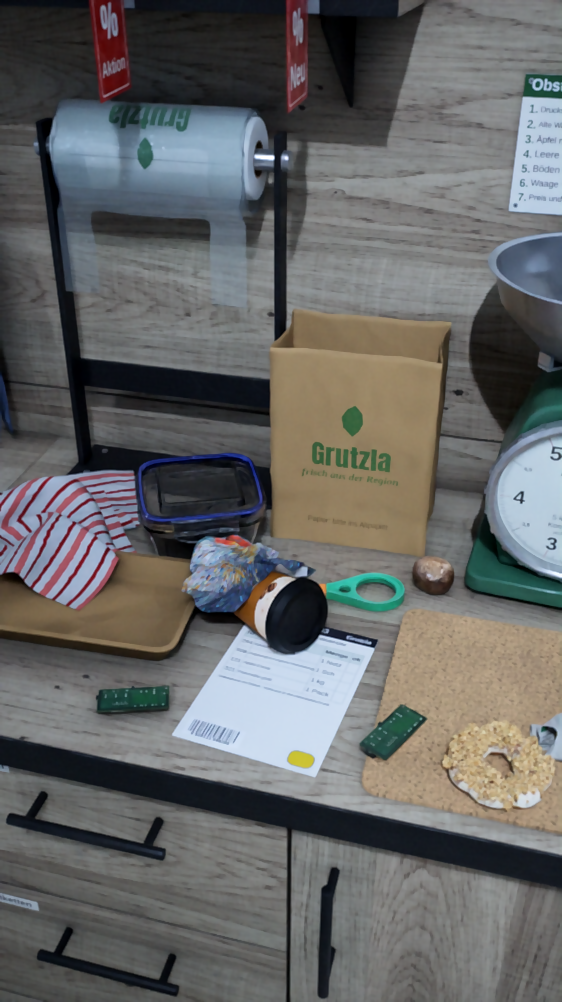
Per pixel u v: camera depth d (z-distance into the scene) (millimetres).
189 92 1143
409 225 1156
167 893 1026
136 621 1072
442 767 890
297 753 908
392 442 1123
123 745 916
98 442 1437
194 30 1105
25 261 1317
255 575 1033
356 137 1120
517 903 890
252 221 1204
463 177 1112
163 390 1295
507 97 1056
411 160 1117
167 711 956
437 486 1329
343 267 1205
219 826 945
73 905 1086
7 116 1217
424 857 855
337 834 869
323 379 1099
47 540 1116
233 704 963
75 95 1180
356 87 1092
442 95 1072
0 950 1180
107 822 989
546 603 1088
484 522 1199
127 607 1094
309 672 1004
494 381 1231
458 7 1024
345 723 943
